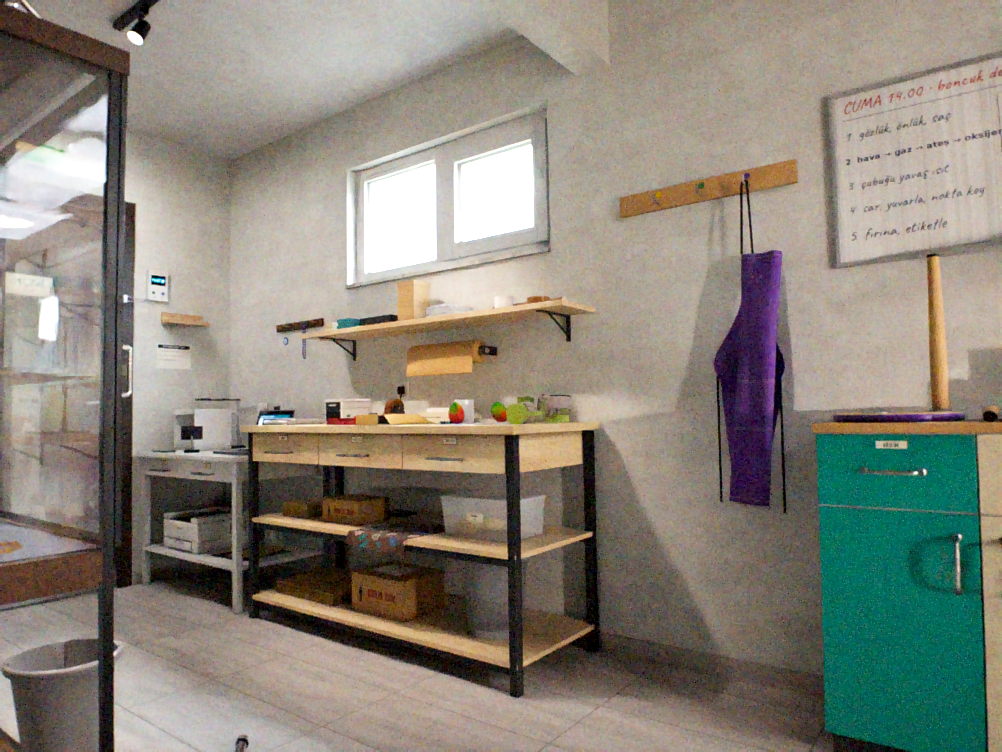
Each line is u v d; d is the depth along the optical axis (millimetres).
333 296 3725
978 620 1571
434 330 3229
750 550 2334
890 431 1688
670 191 2531
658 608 2531
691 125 2508
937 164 2018
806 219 2255
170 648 2739
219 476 3330
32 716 1718
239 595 3227
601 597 2677
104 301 1291
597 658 2569
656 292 2575
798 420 2252
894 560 1681
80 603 3415
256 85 3408
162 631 2959
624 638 2600
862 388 2138
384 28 2925
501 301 2850
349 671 2477
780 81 2317
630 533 2610
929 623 1631
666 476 2528
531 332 2919
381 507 2992
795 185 2279
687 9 2529
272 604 3053
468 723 2045
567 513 2783
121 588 3714
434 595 2841
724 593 2383
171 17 2798
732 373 2375
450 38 3015
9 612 3257
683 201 2498
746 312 2278
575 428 2547
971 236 1961
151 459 3758
